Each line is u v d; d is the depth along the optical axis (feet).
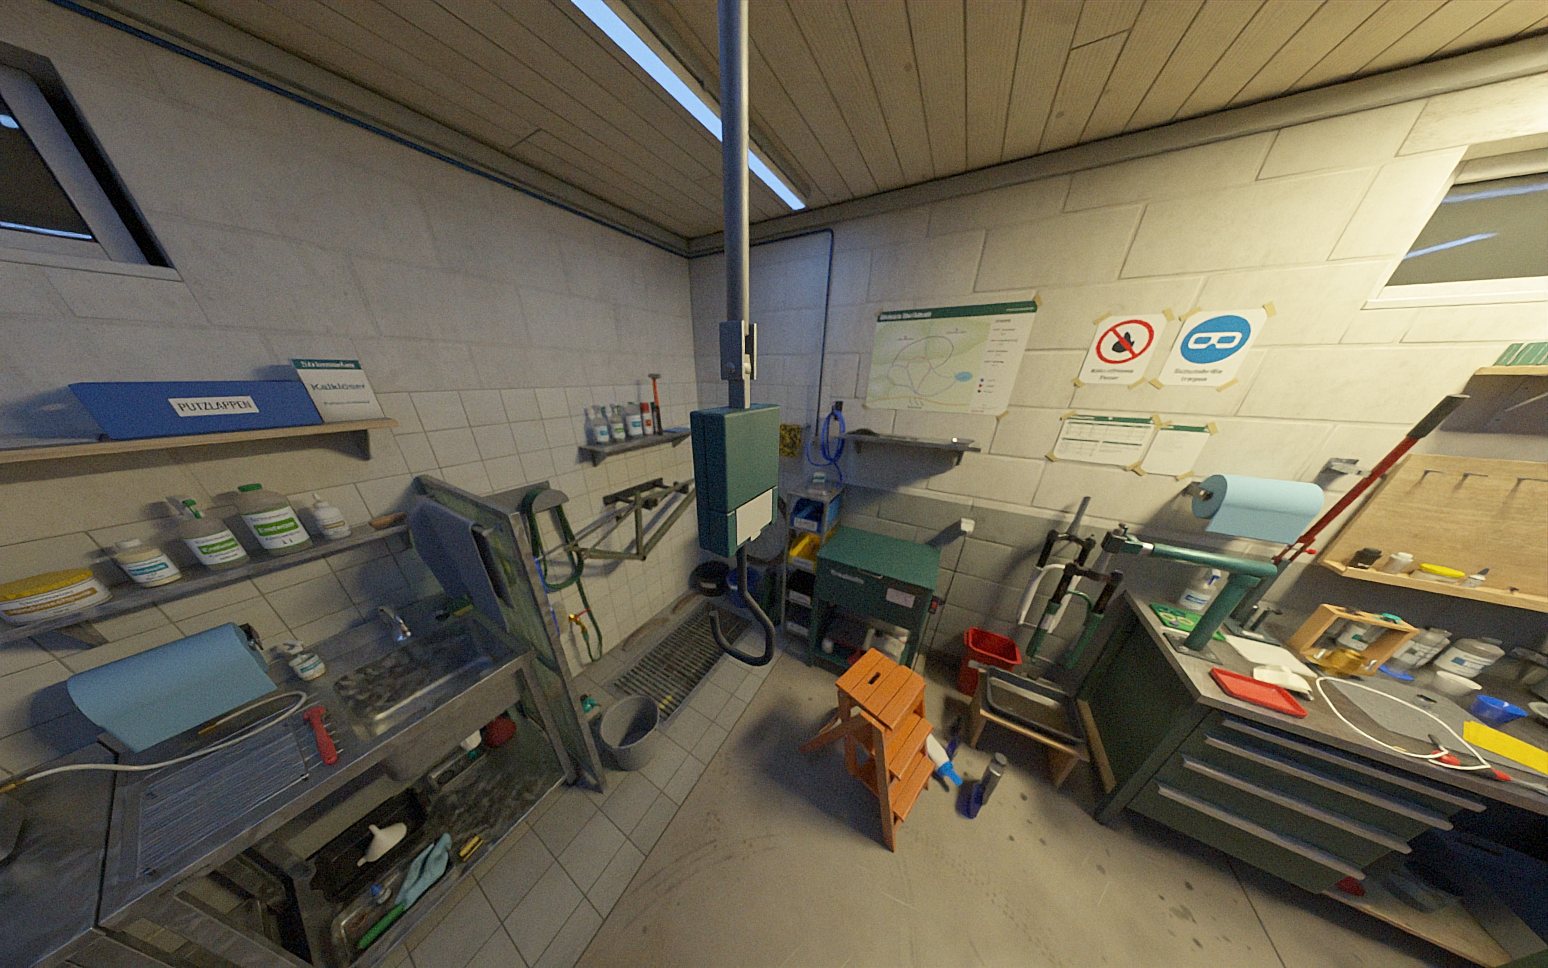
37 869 2.270
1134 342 4.383
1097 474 5.034
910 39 2.772
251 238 2.990
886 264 5.470
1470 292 3.375
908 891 4.200
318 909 3.764
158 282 2.697
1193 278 3.972
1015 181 4.367
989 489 5.841
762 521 0.974
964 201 4.743
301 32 2.755
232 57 2.716
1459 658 3.768
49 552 2.572
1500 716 3.317
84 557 2.683
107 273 2.540
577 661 7.061
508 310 4.718
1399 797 3.210
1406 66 2.965
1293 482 3.871
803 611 8.584
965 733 6.047
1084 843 4.645
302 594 3.683
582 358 5.765
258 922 3.611
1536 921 3.635
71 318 2.469
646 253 6.368
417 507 3.808
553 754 5.300
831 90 3.276
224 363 3.010
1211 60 2.926
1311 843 3.670
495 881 4.251
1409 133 3.080
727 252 0.686
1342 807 3.437
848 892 4.188
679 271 7.126
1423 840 4.114
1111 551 4.186
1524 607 3.384
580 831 4.720
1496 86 2.837
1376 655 3.853
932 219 4.986
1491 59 2.759
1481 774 2.865
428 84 3.249
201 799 2.584
